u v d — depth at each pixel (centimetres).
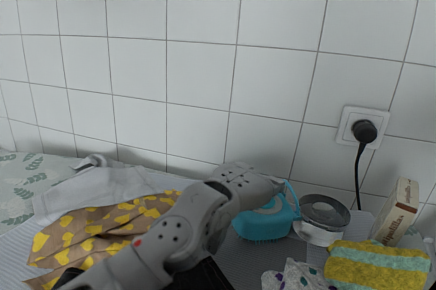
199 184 29.5
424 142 44.1
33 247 36.0
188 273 33.4
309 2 42.8
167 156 65.7
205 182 32.1
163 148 65.2
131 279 22.2
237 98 53.7
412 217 30.9
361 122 45.3
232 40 49.6
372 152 48.3
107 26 57.5
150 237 24.9
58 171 58.5
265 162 57.1
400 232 32.2
